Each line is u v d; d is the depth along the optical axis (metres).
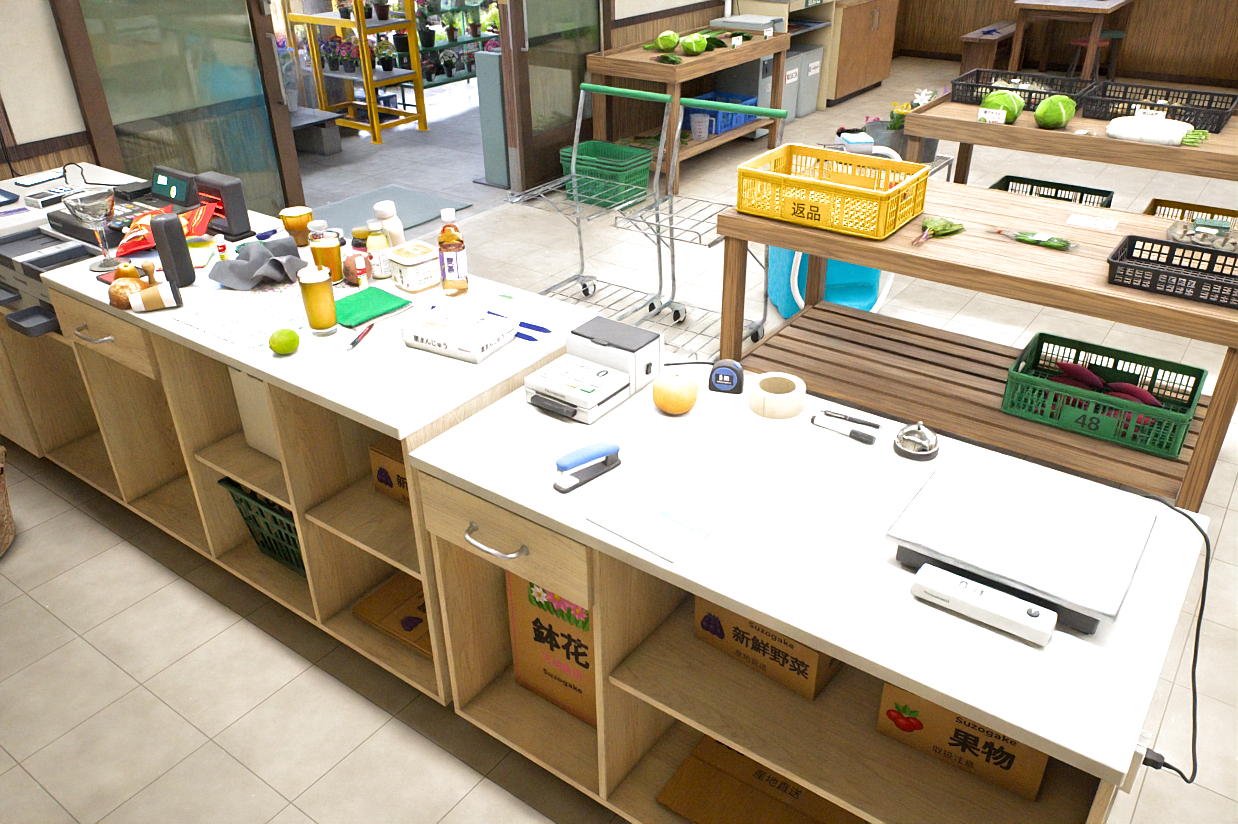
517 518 1.721
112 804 2.100
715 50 6.033
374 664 2.458
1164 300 2.525
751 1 6.939
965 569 1.446
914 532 1.504
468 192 5.972
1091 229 3.009
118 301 2.312
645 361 2.023
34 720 2.310
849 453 1.821
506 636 2.262
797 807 1.935
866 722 1.713
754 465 1.789
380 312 2.254
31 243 2.874
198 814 2.075
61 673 2.444
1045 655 1.355
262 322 2.250
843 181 3.294
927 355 3.484
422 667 2.310
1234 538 2.866
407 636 2.364
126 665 2.466
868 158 3.206
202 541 2.752
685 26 6.633
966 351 3.508
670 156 5.739
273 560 2.672
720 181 6.111
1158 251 2.836
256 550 2.712
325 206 5.729
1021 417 3.087
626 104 6.340
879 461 1.795
